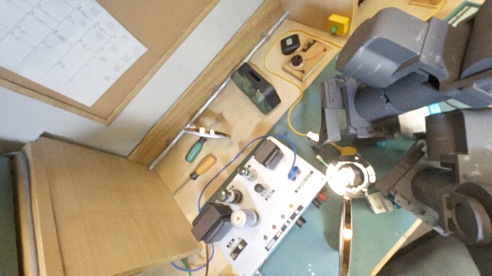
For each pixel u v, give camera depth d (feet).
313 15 1.940
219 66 2.070
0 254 0.840
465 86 0.501
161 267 1.816
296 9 2.041
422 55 0.551
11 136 1.359
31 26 1.104
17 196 1.110
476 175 0.544
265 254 1.347
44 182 1.134
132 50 1.496
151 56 1.628
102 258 1.025
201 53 1.957
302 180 1.421
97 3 1.223
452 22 1.468
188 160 2.030
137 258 1.168
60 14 1.150
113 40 1.387
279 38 2.226
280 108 1.908
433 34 0.566
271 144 1.416
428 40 0.561
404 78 0.685
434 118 0.670
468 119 0.562
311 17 1.981
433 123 0.674
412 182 0.907
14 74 1.174
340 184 1.241
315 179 1.389
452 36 0.572
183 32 1.680
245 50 2.180
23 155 1.230
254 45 2.225
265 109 1.802
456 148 0.607
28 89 1.242
